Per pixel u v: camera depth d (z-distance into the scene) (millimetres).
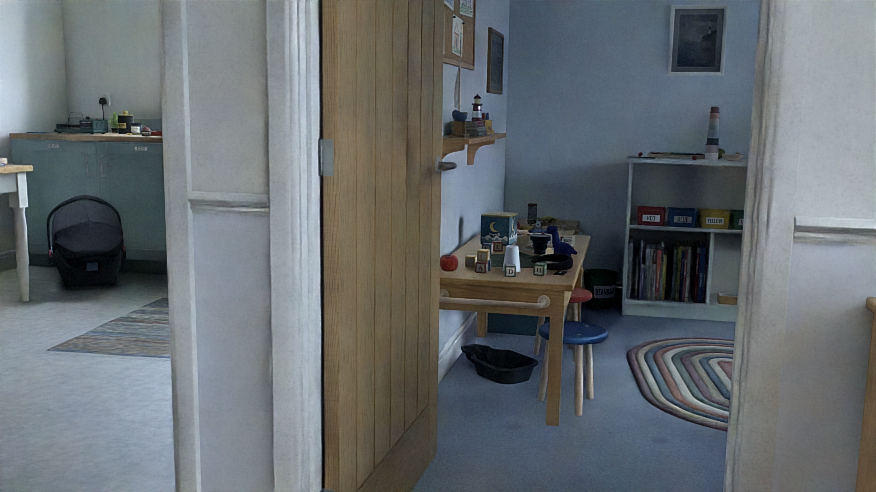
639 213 4547
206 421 1787
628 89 4759
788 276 1465
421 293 2420
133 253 5482
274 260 1675
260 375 1742
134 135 5523
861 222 1423
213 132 1681
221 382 1765
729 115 4662
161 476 2526
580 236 3982
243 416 1766
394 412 2230
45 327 4178
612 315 4624
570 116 4853
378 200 2004
